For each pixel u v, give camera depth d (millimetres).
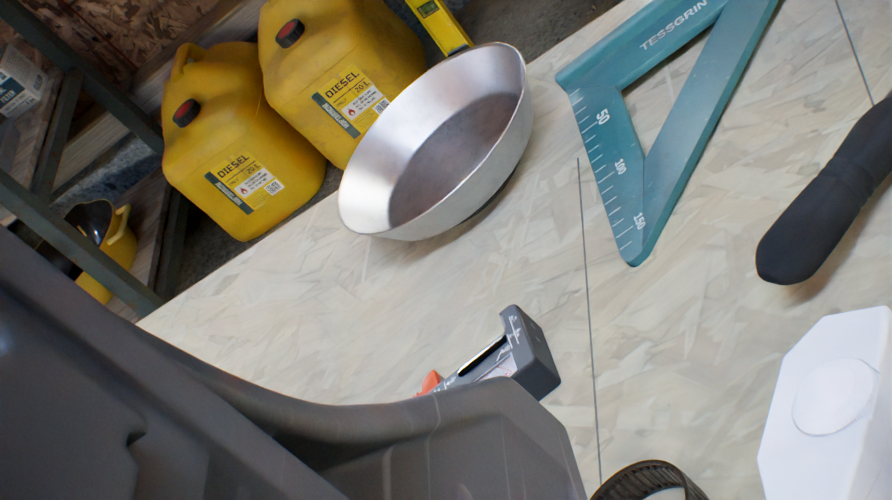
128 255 3496
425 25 3407
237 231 3505
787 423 643
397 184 1042
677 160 857
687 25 927
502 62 1011
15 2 3502
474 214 976
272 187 3428
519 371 807
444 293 946
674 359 769
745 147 839
